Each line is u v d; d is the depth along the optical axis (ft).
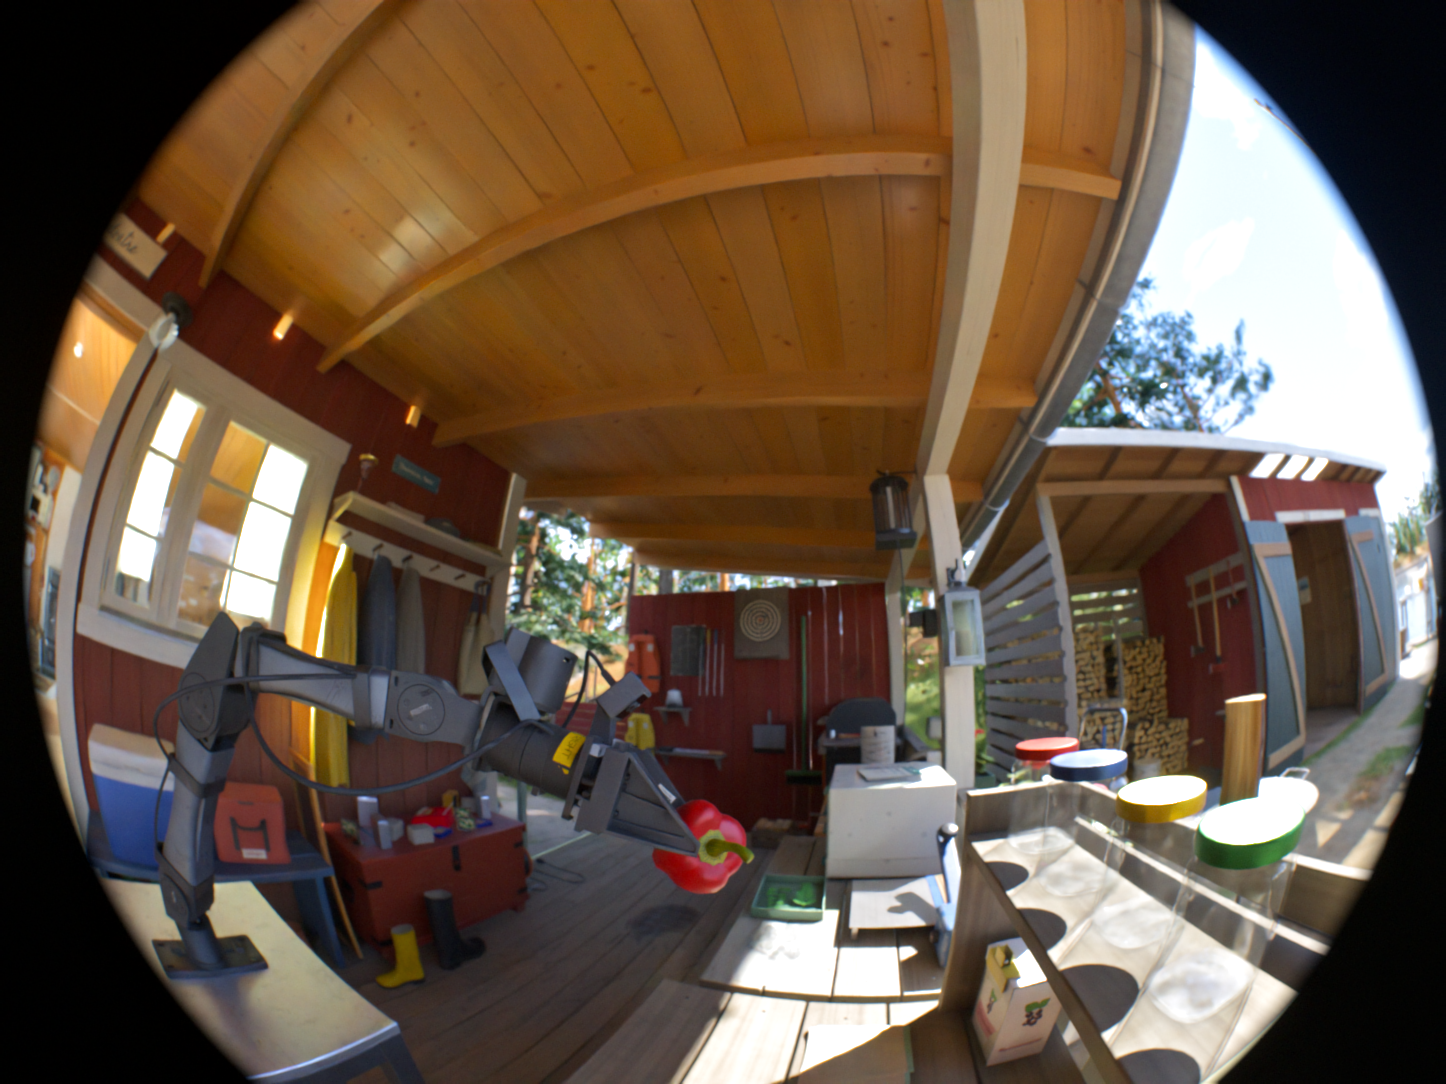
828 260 2.815
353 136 1.210
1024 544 10.626
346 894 2.757
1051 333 2.852
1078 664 10.057
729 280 3.173
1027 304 2.663
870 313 3.283
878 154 1.619
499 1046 1.863
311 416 3.754
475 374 4.710
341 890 2.795
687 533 9.740
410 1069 0.431
